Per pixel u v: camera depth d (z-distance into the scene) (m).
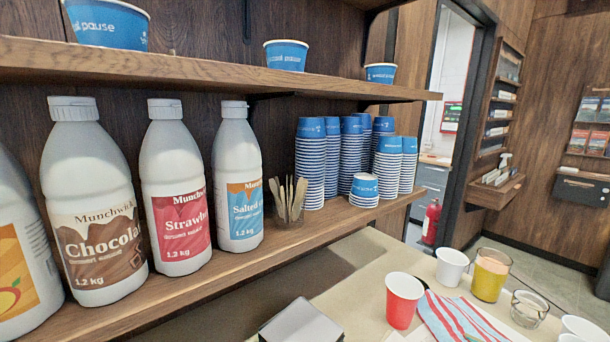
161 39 0.469
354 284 0.753
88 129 0.264
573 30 1.988
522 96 2.318
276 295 0.702
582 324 0.545
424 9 1.026
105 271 0.284
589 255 2.097
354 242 0.990
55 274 0.283
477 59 1.716
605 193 1.867
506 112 2.161
